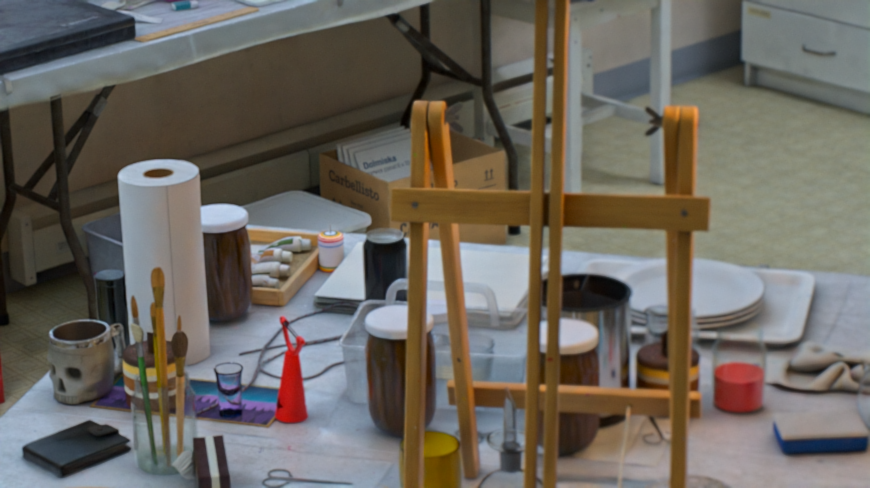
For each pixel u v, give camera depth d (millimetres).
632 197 2754
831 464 3164
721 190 6206
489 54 5928
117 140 5959
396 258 3595
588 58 6705
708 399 3369
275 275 3862
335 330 3679
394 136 6030
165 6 5374
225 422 3400
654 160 6255
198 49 5174
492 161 5860
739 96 6901
